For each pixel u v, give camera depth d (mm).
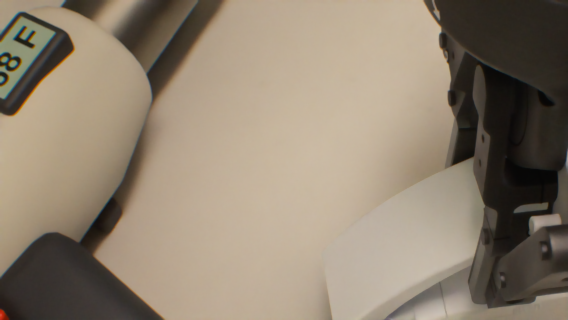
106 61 461
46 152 442
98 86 456
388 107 523
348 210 504
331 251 464
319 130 519
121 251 500
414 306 459
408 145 515
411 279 431
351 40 537
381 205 447
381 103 523
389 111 522
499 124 352
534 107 331
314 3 545
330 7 544
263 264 496
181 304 490
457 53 382
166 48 538
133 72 470
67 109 447
